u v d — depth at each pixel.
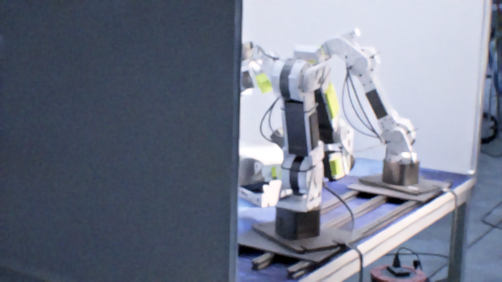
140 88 1.592
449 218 4.830
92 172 1.690
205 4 1.486
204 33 1.497
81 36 1.651
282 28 3.019
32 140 1.767
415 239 4.444
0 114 1.806
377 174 2.551
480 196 5.311
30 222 1.807
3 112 1.801
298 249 1.866
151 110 1.586
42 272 1.819
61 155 1.728
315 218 1.945
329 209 2.280
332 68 2.938
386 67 2.832
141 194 1.630
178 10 1.519
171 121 1.565
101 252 1.709
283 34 3.021
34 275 1.834
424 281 3.863
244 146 3.060
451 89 2.724
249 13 3.083
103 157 1.668
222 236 1.542
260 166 2.173
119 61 1.610
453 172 2.758
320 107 1.982
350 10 2.870
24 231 1.821
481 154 6.501
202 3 1.489
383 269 3.692
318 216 1.947
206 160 1.536
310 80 1.847
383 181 2.462
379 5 2.812
